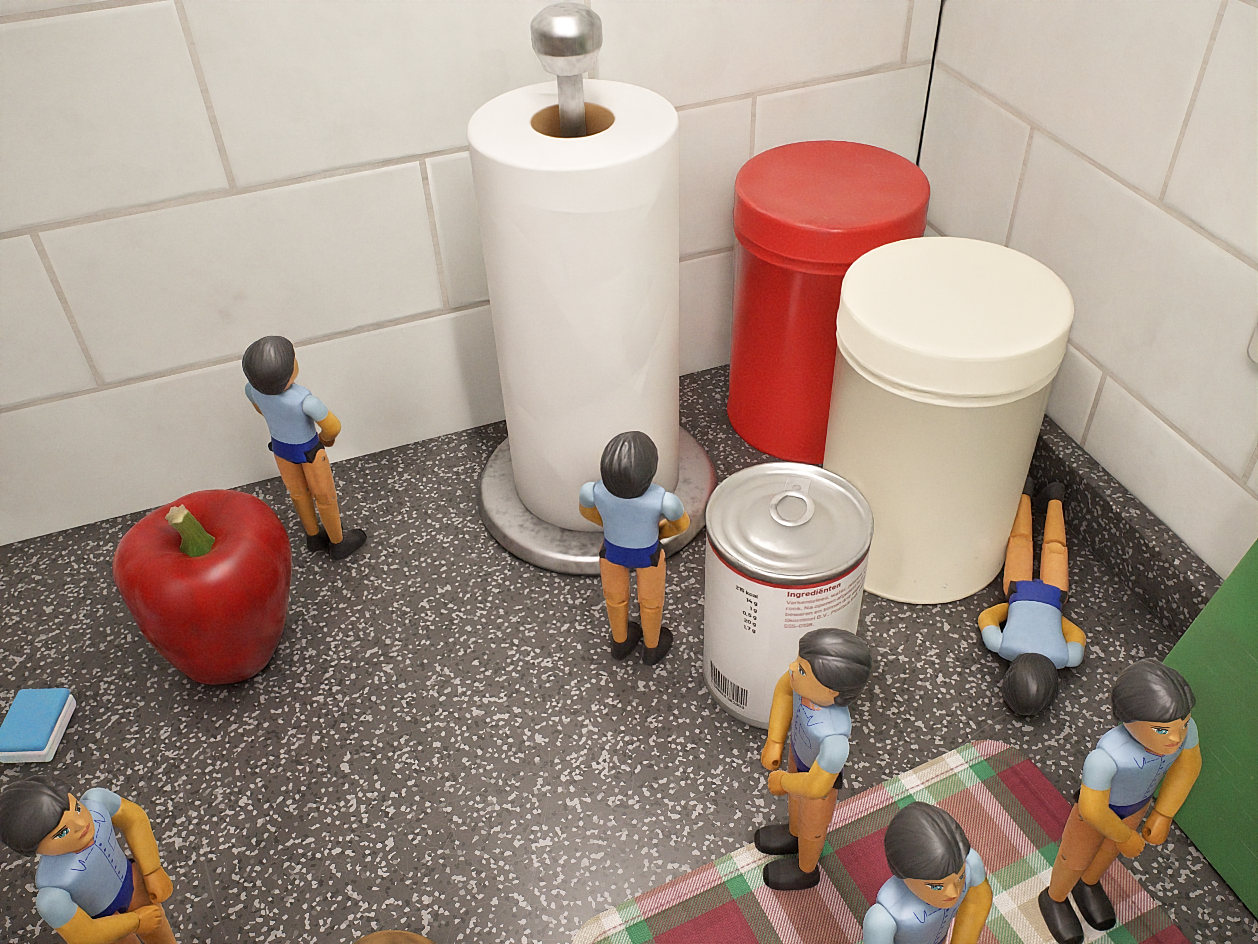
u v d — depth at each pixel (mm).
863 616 589
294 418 562
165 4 507
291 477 600
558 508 619
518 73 586
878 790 505
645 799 510
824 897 467
